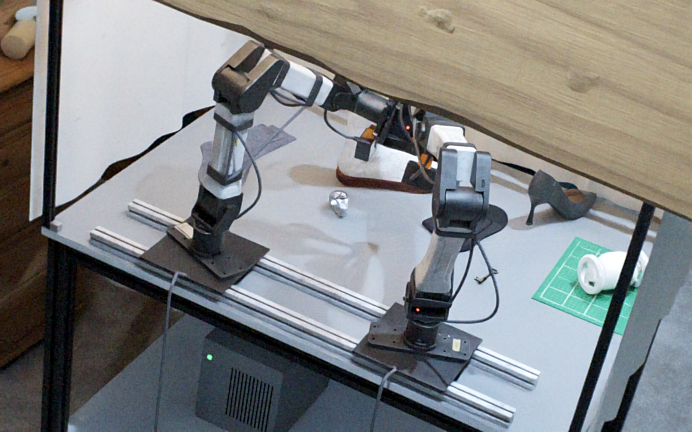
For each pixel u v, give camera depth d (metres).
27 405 3.615
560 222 3.169
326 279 2.831
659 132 0.669
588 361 2.737
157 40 3.013
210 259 2.746
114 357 3.832
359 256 2.921
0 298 3.488
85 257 2.842
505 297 2.879
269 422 3.227
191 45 3.203
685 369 4.208
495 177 3.296
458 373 2.638
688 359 4.255
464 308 2.822
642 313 2.440
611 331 2.308
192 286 2.727
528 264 2.999
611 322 2.301
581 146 0.694
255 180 3.112
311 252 2.905
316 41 0.748
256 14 0.761
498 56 0.695
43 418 3.128
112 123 3.008
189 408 3.356
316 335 2.634
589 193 3.229
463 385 2.610
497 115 0.711
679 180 0.675
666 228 2.225
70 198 2.923
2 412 3.579
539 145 0.706
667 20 0.642
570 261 3.030
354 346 2.609
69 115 2.797
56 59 2.607
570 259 3.037
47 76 2.633
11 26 3.358
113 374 3.772
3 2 3.461
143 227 2.885
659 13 0.643
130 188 3.003
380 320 2.681
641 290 2.282
